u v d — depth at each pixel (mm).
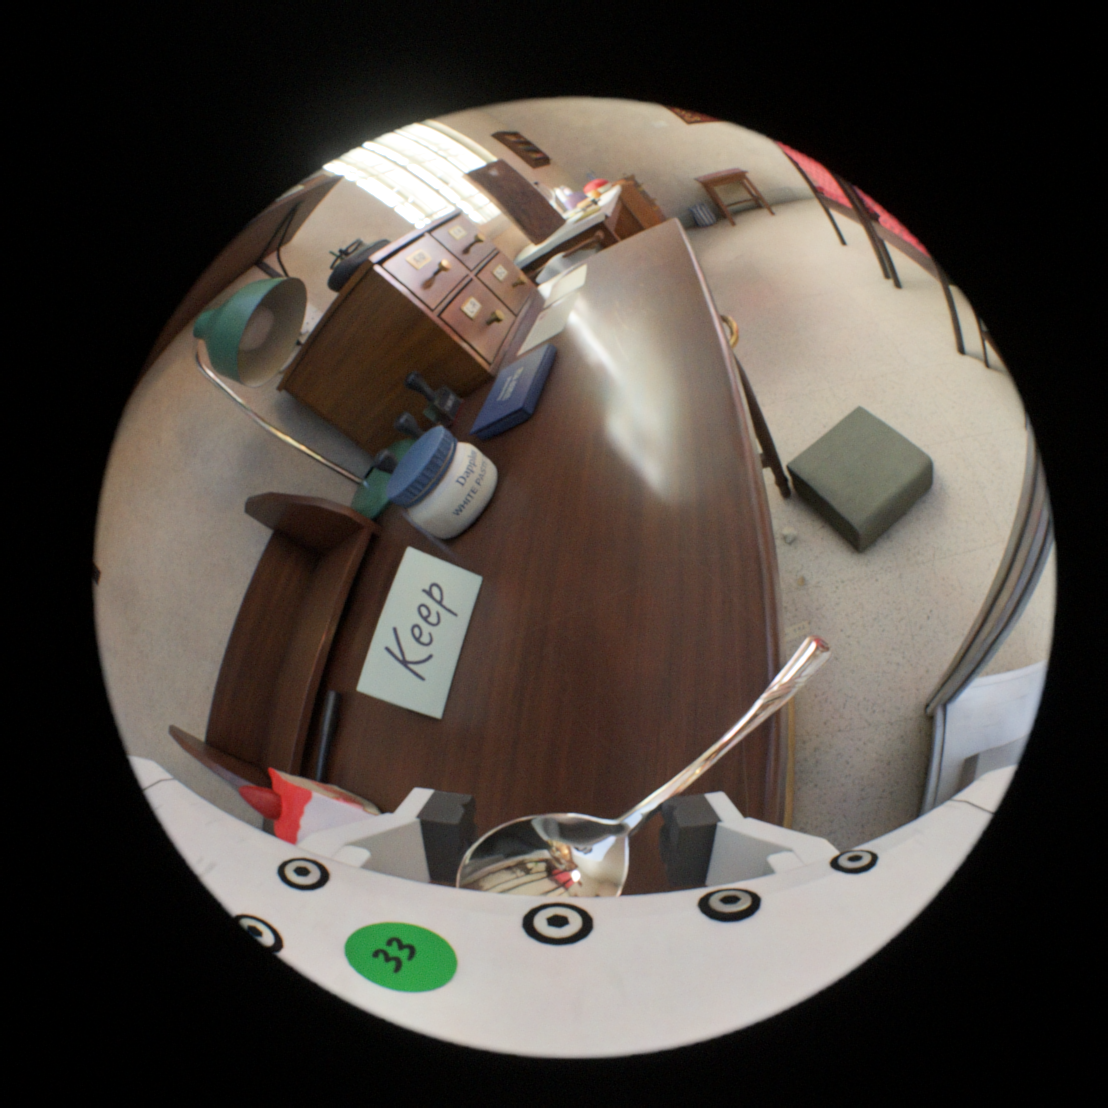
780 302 1387
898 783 545
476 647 257
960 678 355
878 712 646
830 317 1175
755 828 68
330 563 483
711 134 1459
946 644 596
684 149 1734
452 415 493
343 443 637
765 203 1817
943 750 423
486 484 326
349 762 291
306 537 490
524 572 263
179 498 377
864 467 785
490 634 254
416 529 403
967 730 402
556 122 1581
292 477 550
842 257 1276
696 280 329
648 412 266
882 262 968
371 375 496
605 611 209
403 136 780
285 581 486
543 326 500
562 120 1554
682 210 2360
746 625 161
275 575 474
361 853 54
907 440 726
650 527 217
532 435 347
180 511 379
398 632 248
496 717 219
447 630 264
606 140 1773
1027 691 313
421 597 262
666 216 2449
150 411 305
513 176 900
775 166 1593
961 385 720
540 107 1356
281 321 347
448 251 462
